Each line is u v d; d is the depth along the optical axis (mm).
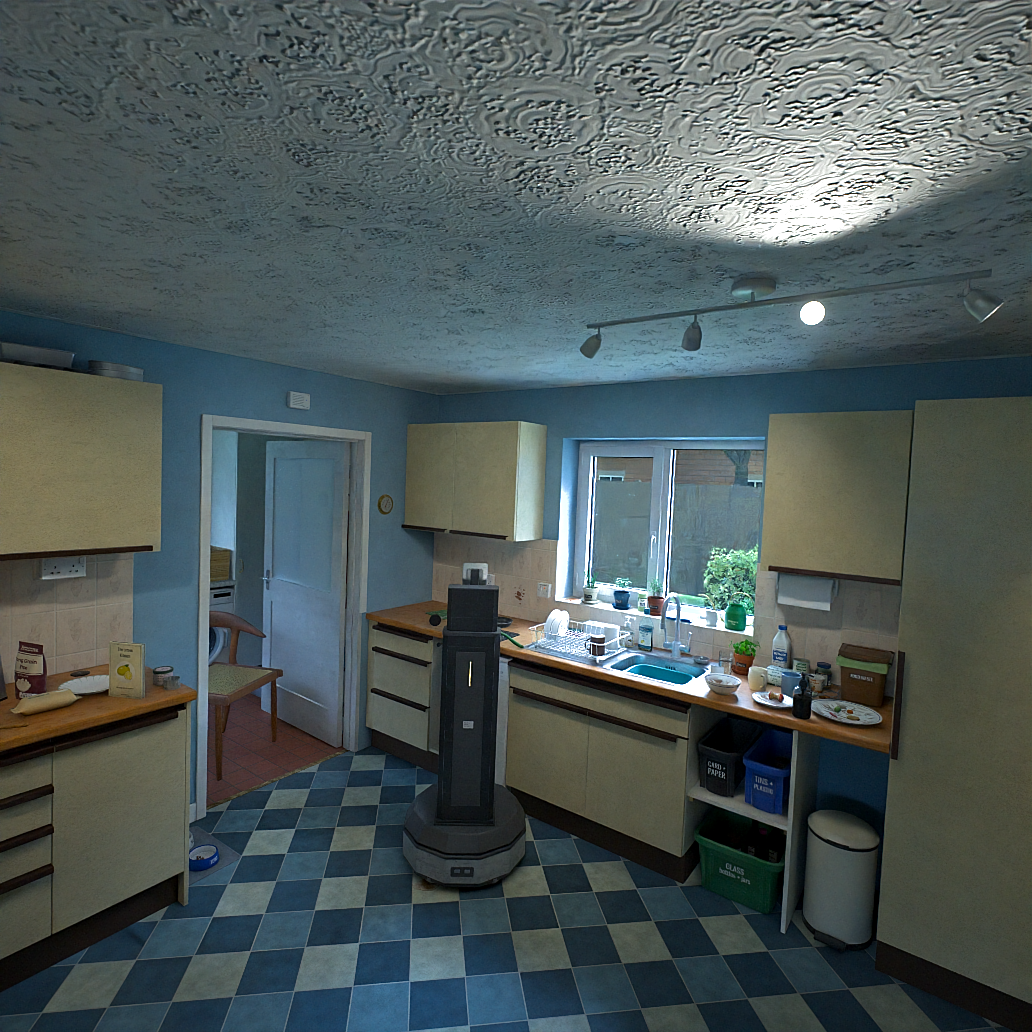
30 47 854
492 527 3704
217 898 2562
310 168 1164
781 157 1058
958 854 2121
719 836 3005
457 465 3866
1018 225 1284
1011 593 2025
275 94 938
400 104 951
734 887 2663
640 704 2830
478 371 3337
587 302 1965
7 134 1086
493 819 2743
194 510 3025
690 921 2540
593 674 2948
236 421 3156
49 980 2126
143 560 2849
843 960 2363
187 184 1252
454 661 2688
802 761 2562
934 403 2142
